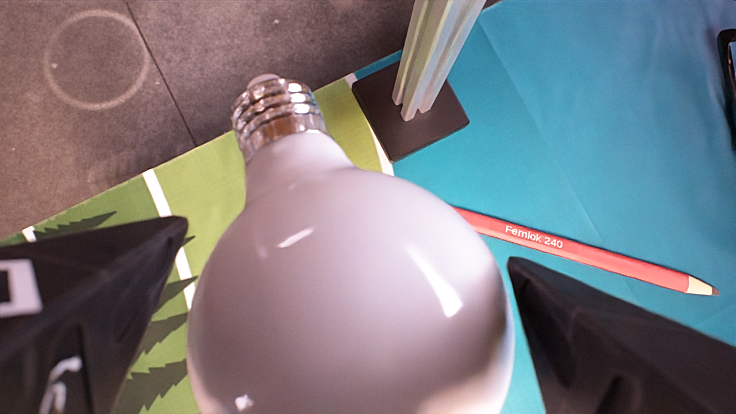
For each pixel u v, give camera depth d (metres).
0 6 1.104
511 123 0.322
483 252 0.103
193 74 1.100
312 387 0.081
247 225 0.100
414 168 0.316
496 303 0.097
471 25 0.198
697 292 0.306
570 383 0.077
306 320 0.082
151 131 1.081
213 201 0.310
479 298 0.093
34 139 1.071
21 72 1.088
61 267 0.064
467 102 0.323
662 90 0.328
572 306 0.079
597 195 0.318
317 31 1.121
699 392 0.054
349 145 0.317
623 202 0.318
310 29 1.121
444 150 0.318
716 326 0.310
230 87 1.099
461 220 0.107
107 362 0.068
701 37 0.333
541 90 0.325
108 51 1.100
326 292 0.083
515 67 0.327
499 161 0.319
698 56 0.332
